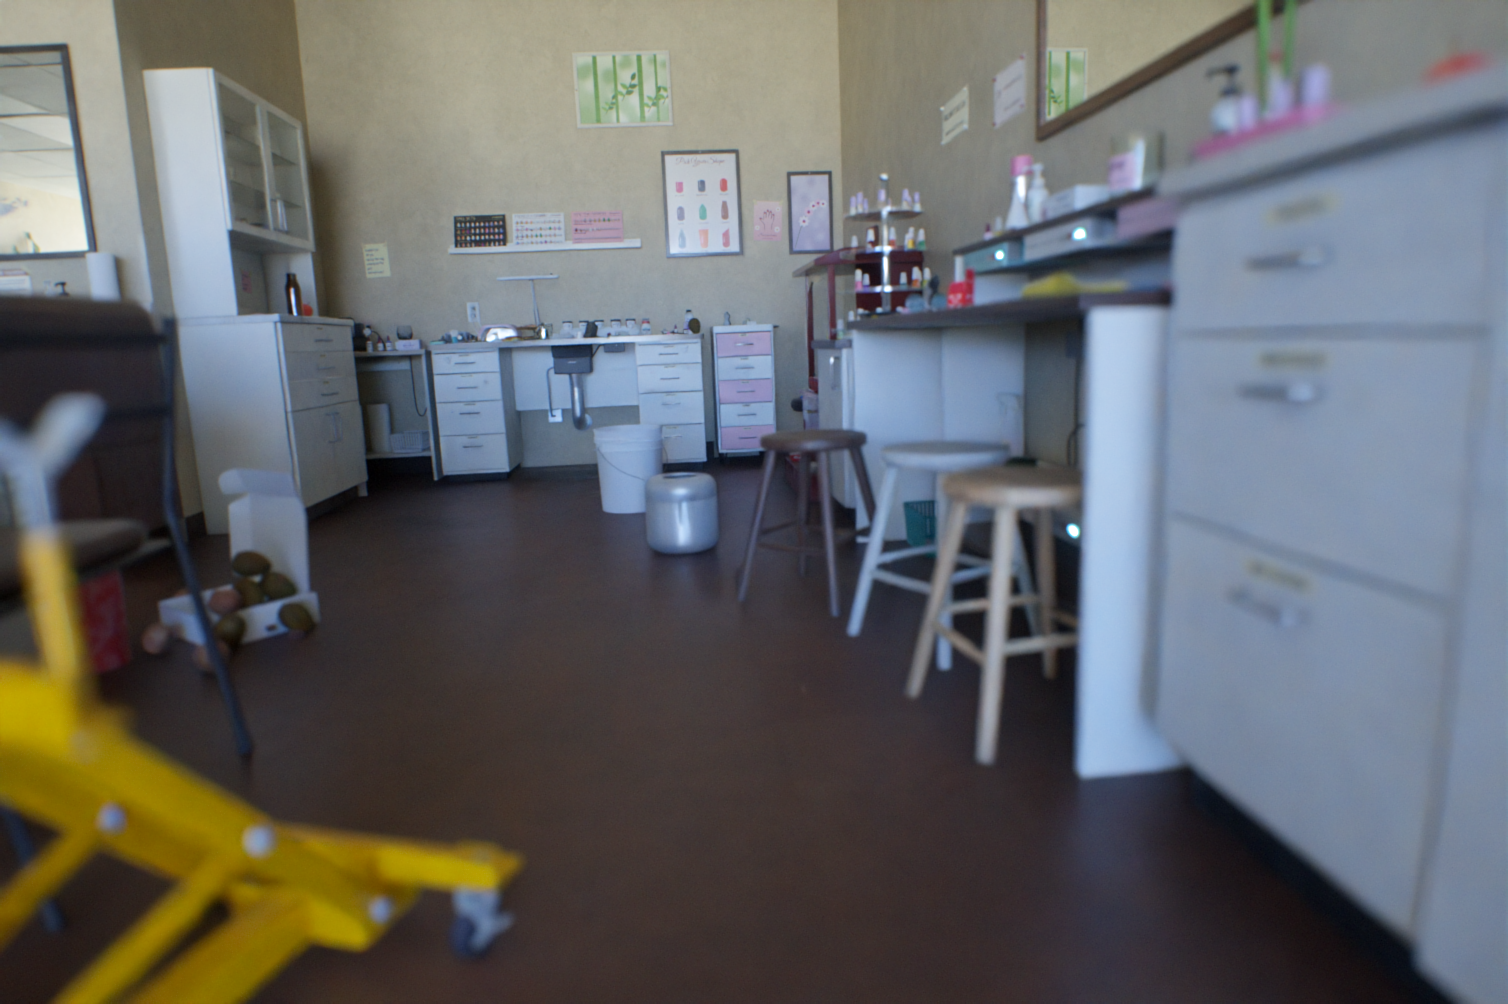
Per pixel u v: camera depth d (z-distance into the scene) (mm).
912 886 1178
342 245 5296
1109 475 1362
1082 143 2346
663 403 5035
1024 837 1282
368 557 3257
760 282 5559
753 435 5298
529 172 5322
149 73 3486
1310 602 978
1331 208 910
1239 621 1108
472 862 1043
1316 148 886
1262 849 1187
